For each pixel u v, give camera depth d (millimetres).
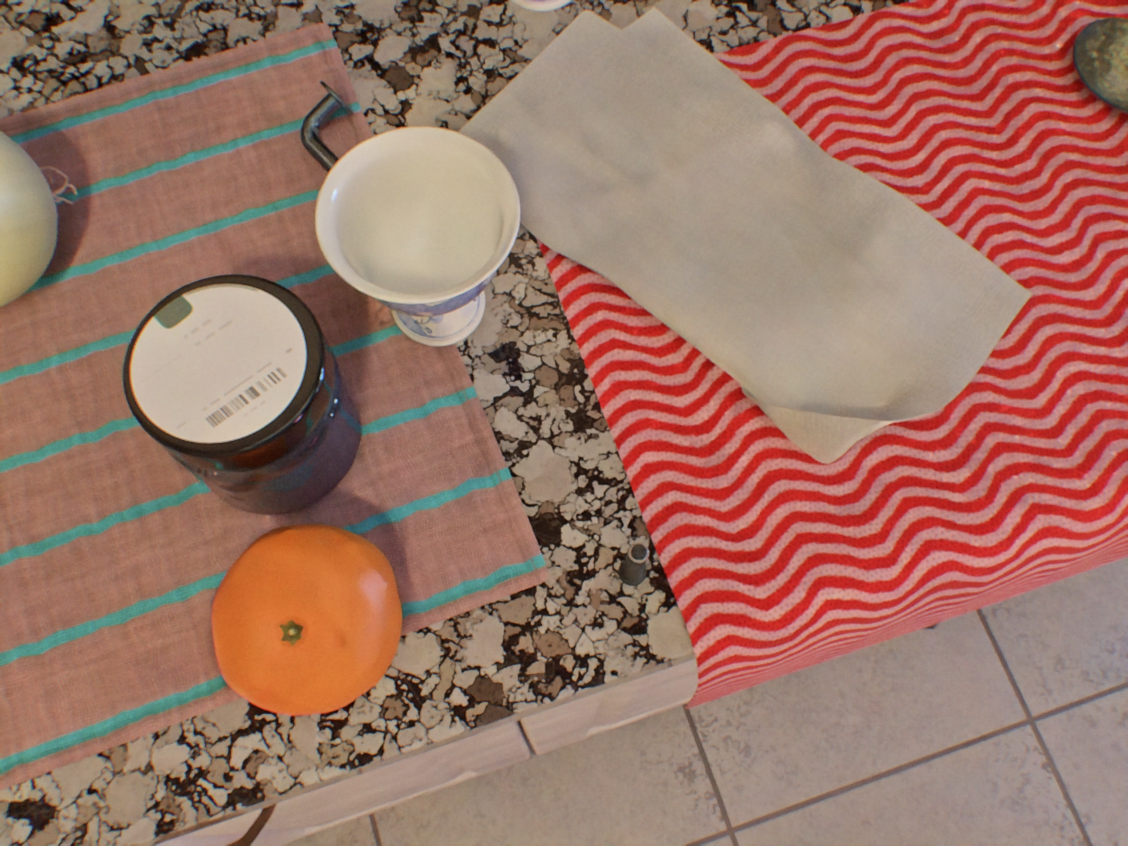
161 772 392
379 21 512
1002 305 459
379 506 427
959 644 1317
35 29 508
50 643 407
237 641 363
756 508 428
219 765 393
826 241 462
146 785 390
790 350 434
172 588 414
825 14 516
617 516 428
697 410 443
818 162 482
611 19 514
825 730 1279
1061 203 480
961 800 1253
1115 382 449
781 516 426
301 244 468
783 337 436
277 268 464
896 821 1245
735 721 1282
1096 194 482
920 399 424
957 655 1312
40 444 434
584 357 451
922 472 434
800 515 426
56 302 457
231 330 363
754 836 1237
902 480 432
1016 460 435
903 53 508
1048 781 1262
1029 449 437
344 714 400
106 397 442
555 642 410
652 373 448
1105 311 461
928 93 500
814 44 509
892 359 437
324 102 479
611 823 1240
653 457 435
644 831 1237
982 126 494
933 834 1240
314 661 363
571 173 478
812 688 1296
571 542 424
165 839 401
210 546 420
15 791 389
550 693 403
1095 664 1310
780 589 413
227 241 468
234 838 830
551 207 470
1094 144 491
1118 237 474
